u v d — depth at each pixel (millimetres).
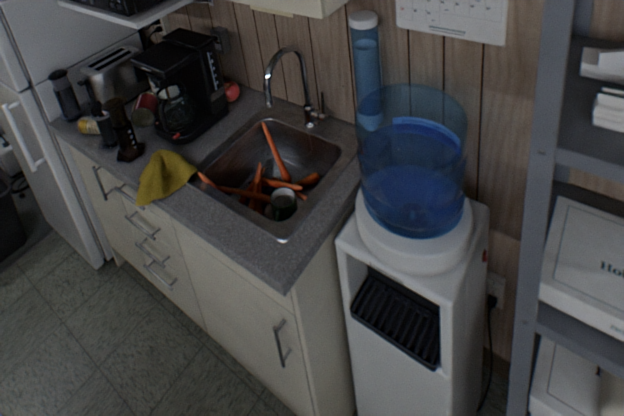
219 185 1507
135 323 1931
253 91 1831
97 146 1646
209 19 1858
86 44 1945
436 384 1130
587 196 1087
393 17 1281
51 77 1732
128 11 1452
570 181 1137
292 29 1566
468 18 1135
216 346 1798
